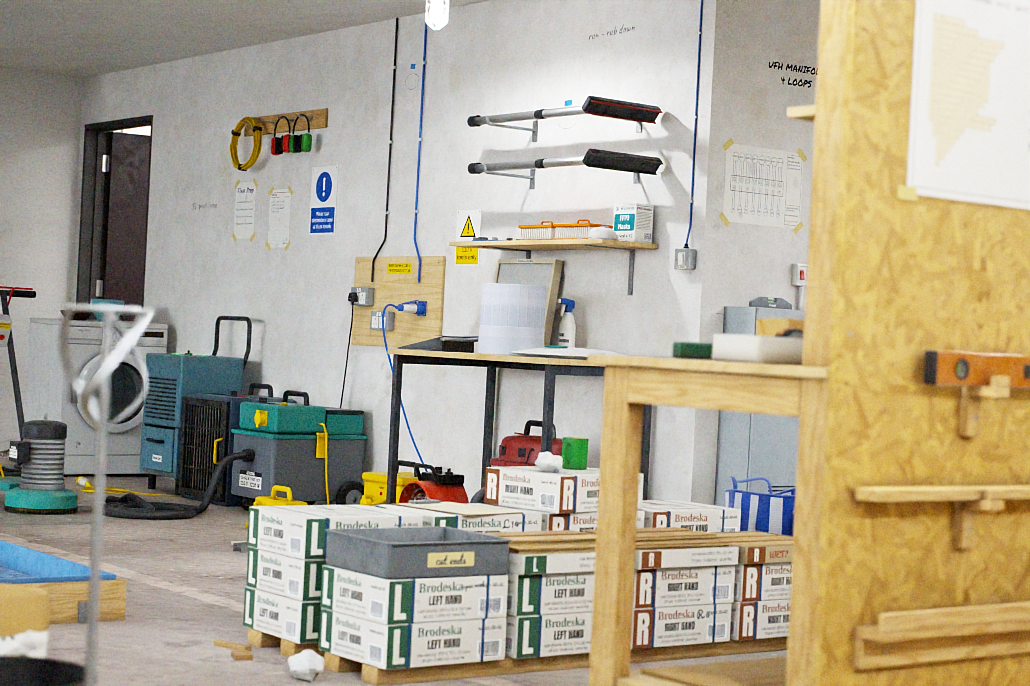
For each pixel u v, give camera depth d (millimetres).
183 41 9720
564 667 4871
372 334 8698
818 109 3183
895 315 3202
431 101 8419
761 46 7114
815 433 3160
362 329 8767
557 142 7684
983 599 3374
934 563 3287
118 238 11430
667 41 7169
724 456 7003
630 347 7271
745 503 5974
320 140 9167
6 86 11106
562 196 7644
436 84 8393
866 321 3157
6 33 9755
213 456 8774
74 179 11390
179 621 5338
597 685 3584
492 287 7326
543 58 7780
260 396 9103
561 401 7597
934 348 3268
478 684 4601
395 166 8631
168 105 10479
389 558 4498
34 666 2922
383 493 8025
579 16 7601
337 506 5168
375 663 4522
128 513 8022
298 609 4808
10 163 11137
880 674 3209
